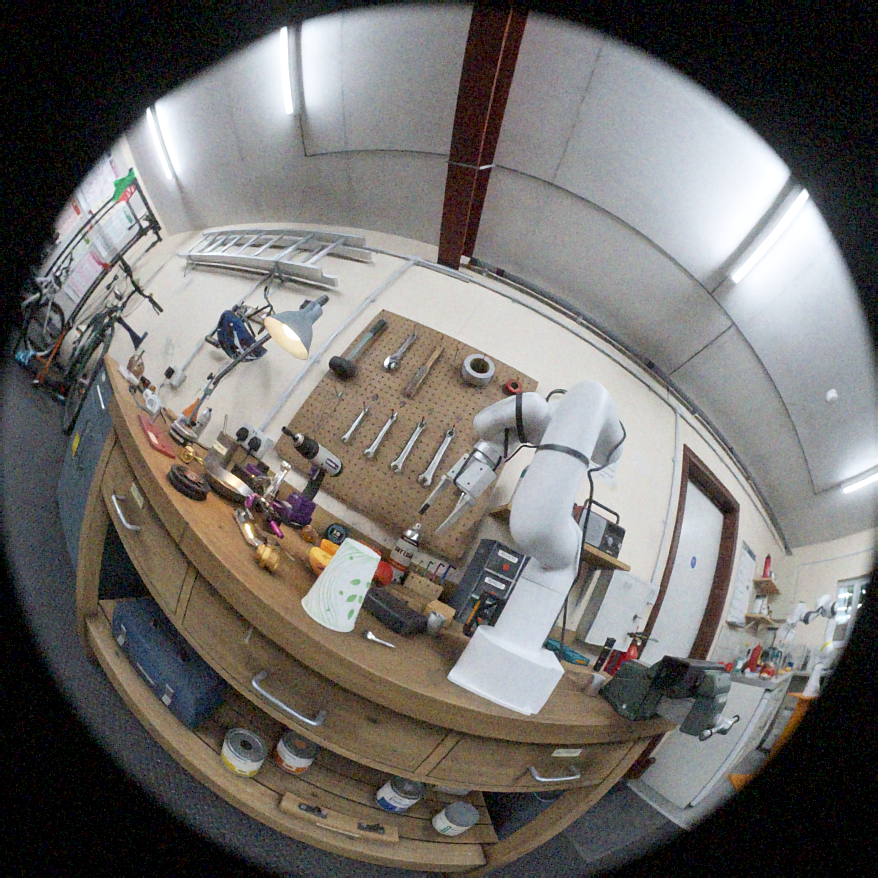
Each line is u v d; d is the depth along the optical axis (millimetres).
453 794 341
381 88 319
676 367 1078
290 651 205
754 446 931
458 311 1101
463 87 255
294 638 211
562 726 192
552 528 272
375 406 896
